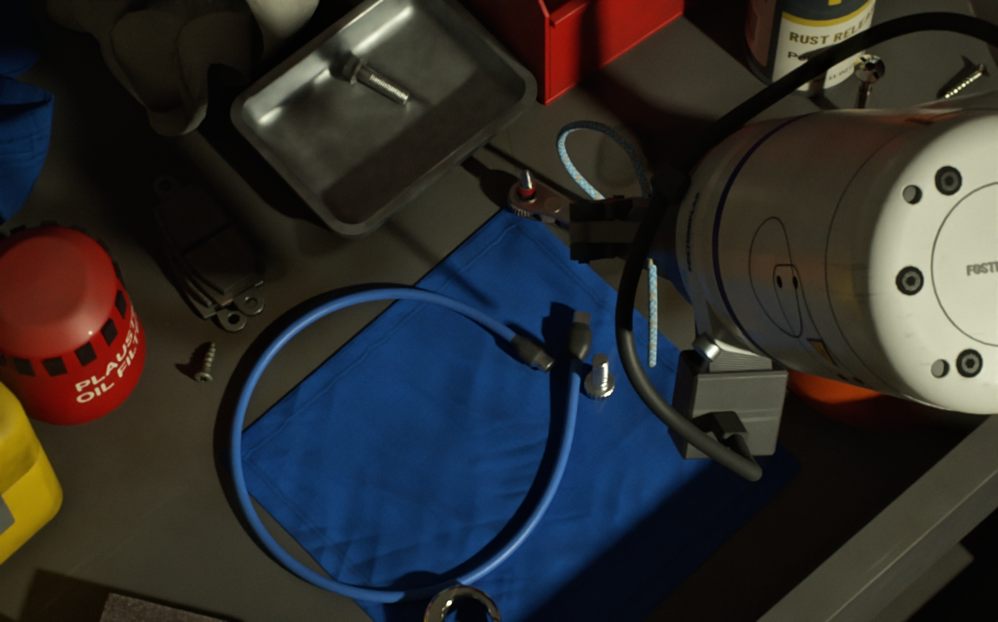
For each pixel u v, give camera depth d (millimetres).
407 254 1302
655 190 982
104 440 1262
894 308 802
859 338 818
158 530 1242
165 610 1196
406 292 1286
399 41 1353
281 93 1330
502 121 1306
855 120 877
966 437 1187
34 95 1317
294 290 1295
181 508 1246
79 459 1258
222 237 1287
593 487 1246
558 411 1263
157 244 1308
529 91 1313
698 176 974
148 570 1233
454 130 1330
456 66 1346
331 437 1259
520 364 1274
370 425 1262
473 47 1340
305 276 1298
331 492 1247
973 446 1185
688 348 1277
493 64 1333
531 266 1297
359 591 1219
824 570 1160
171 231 1289
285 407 1267
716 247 928
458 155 1298
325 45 1330
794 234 854
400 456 1255
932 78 1341
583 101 1339
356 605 1224
